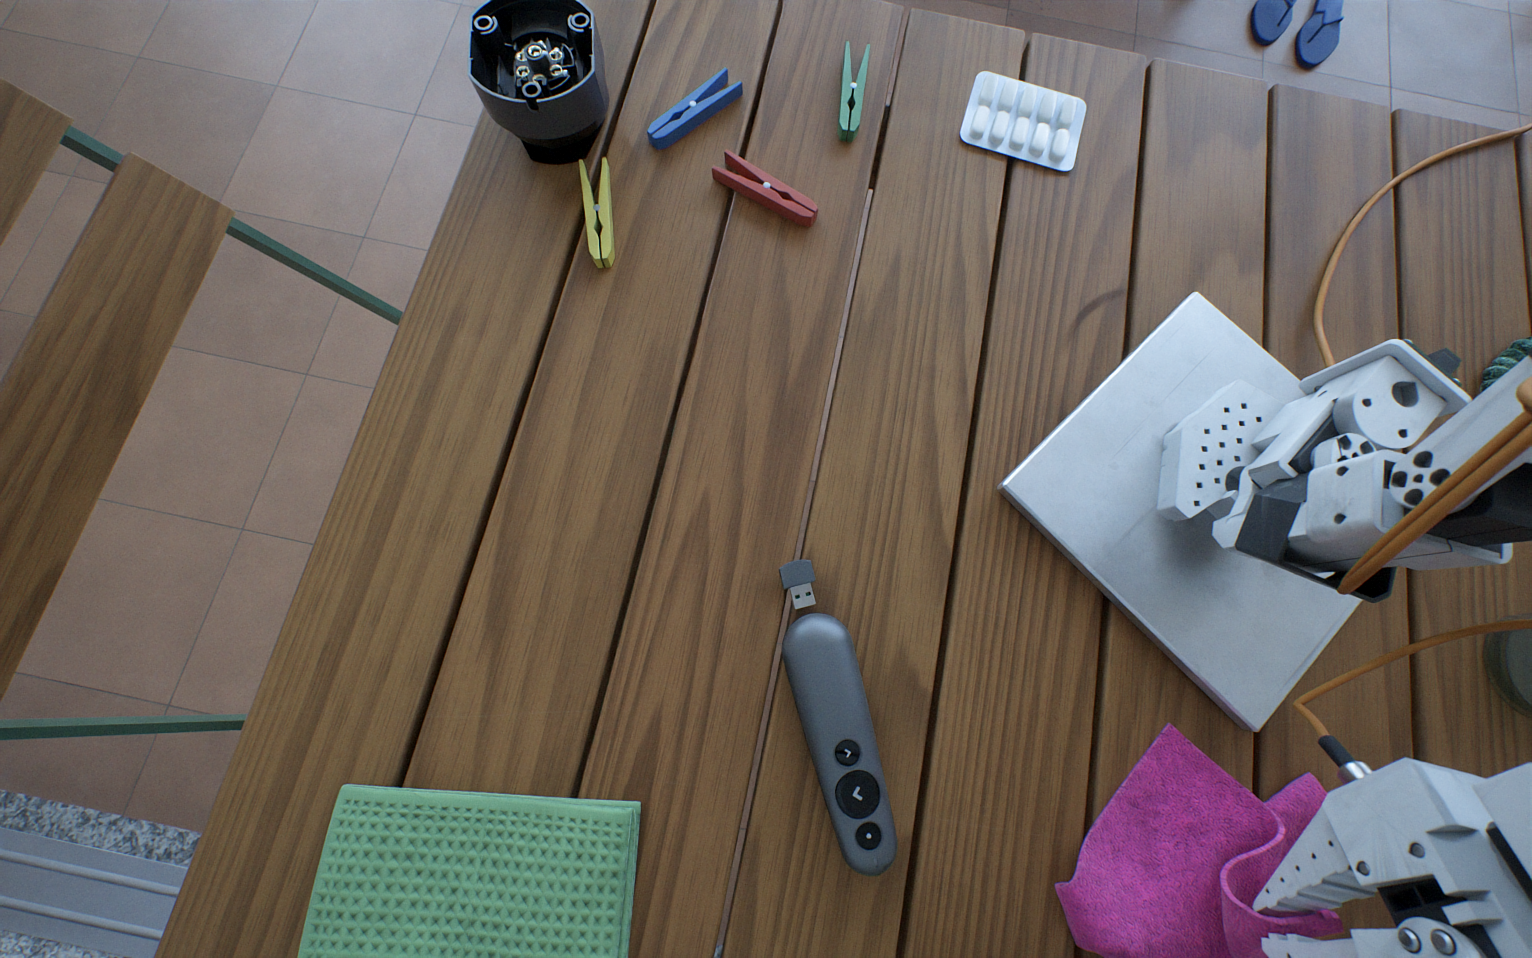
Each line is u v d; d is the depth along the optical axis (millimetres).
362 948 278
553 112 346
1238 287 387
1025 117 407
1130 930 284
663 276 372
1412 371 280
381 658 316
